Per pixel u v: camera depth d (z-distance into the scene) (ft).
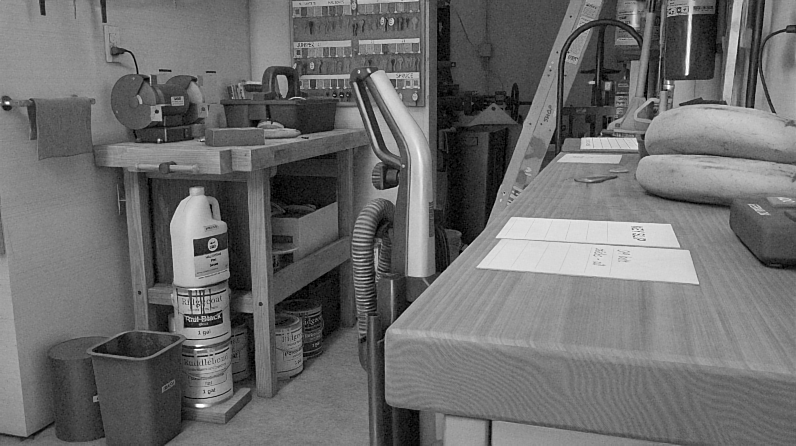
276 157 7.427
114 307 7.899
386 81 4.798
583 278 1.092
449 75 19.934
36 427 6.911
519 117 19.645
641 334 0.846
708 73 6.227
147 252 7.930
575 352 0.805
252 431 6.970
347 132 9.336
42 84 6.770
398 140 4.763
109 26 7.579
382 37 9.814
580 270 1.131
